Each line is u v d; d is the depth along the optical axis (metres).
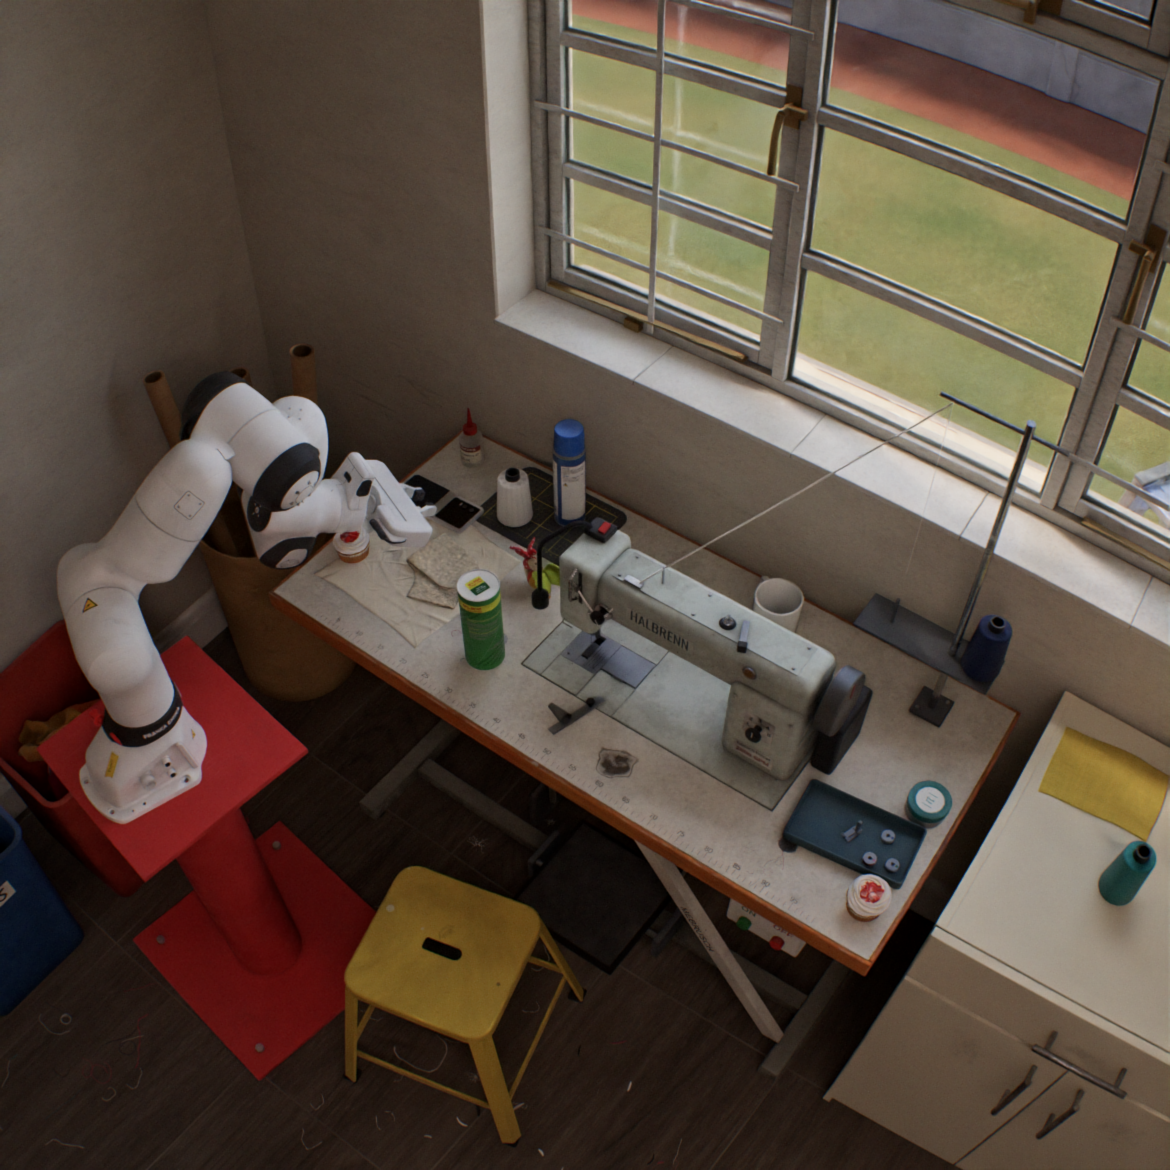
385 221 2.112
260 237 2.396
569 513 2.126
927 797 1.731
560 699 1.905
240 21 1.977
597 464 2.189
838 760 1.784
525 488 2.097
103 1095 2.145
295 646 2.684
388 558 2.112
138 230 2.175
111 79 1.922
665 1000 2.323
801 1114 2.141
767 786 1.787
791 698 1.658
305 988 2.325
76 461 2.329
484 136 1.820
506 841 2.582
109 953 2.373
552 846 2.459
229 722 1.852
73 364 2.201
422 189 1.994
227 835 1.942
